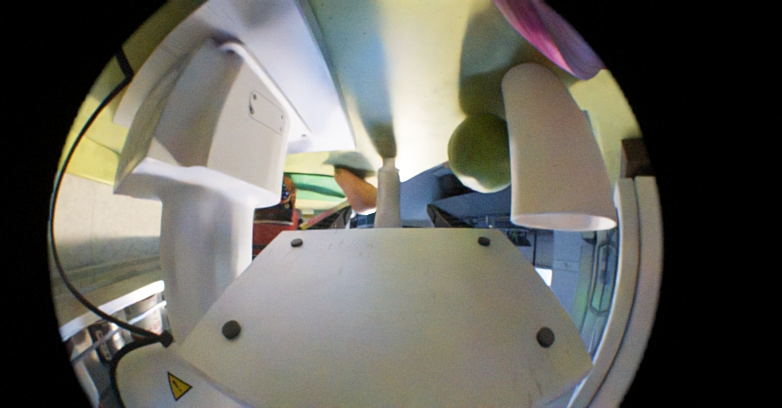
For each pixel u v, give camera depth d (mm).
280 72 78
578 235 569
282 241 90
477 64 65
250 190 105
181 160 51
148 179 52
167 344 88
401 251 72
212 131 57
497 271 53
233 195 102
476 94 96
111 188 98
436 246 72
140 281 164
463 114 127
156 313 166
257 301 53
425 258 66
